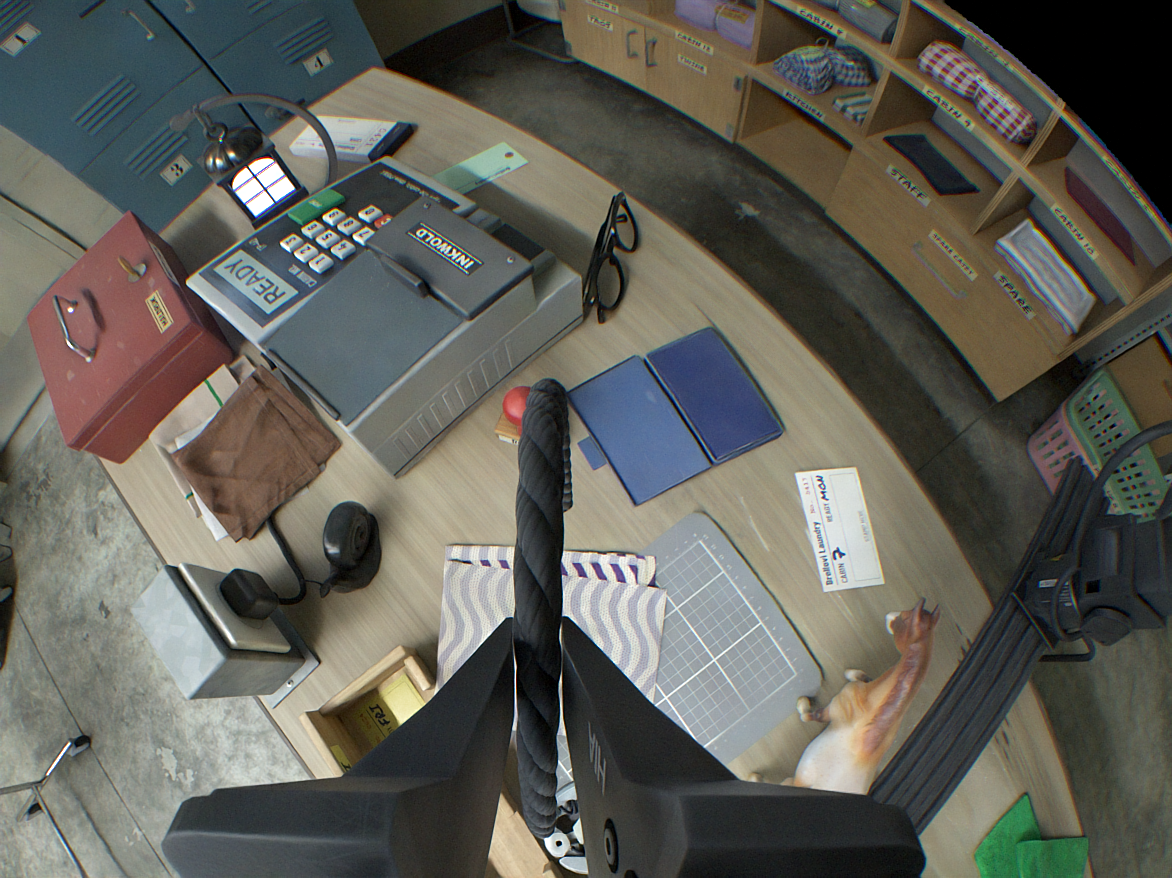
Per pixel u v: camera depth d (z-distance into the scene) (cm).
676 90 76.0
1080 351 56.6
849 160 58.9
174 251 46.3
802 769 30.9
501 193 37.5
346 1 50.4
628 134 97.2
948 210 48.9
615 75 83.7
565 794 43.8
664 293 36.1
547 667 11.2
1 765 191.3
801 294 97.3
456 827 8.1
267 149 30.1
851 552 36.0
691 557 39.7
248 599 39.7
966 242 51.5
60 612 171.2
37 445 165.7
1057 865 32.6
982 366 75.7
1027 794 33.6
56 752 180.4
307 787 6.2
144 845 174.3
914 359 91.4
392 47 89.3
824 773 29.3
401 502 45.3
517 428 39.4
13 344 134.3
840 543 36.2
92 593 165.9
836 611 37.3
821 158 74.7
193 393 46.6
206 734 160.8
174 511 51.2
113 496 158.7
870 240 76.6
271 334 34.5
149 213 89.0
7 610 179.3
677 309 36.2
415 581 46.1
